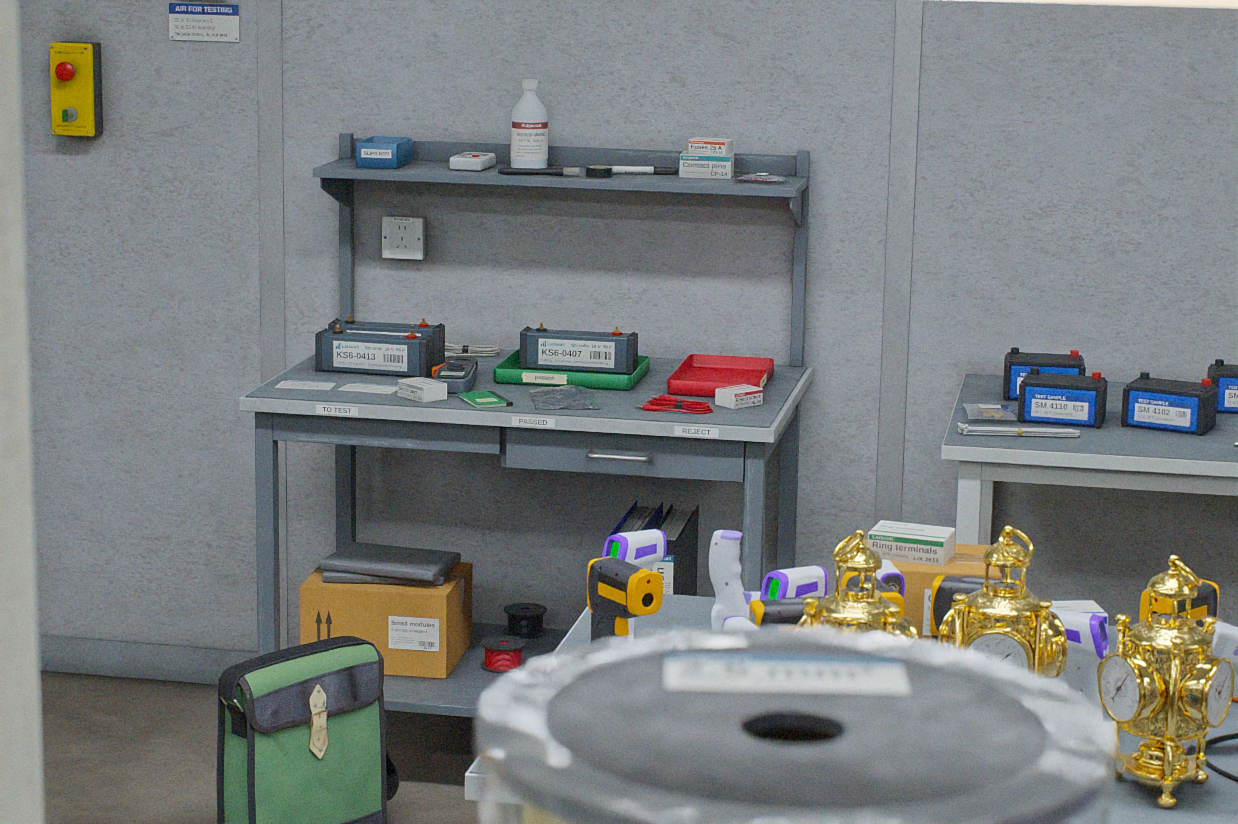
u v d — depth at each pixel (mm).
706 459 4627
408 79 5197
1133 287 5001
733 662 656
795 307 5088
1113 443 4483
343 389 4814
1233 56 4876
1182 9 4876
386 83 5207
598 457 4627
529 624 5252
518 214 5210
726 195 5119
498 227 5224
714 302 5169
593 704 622
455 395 4784
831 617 2813
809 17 5015
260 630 4865
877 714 618
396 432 4733
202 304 5382
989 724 613
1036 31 4937
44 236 5419
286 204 5301
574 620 5366
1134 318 5013
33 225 5419
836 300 5120
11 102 749
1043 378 4642
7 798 775
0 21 738
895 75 5003
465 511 5363
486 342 5279
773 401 4781
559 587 5358
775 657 660
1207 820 2714
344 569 5010
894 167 5040
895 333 5108
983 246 5041
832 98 5039
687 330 5192
